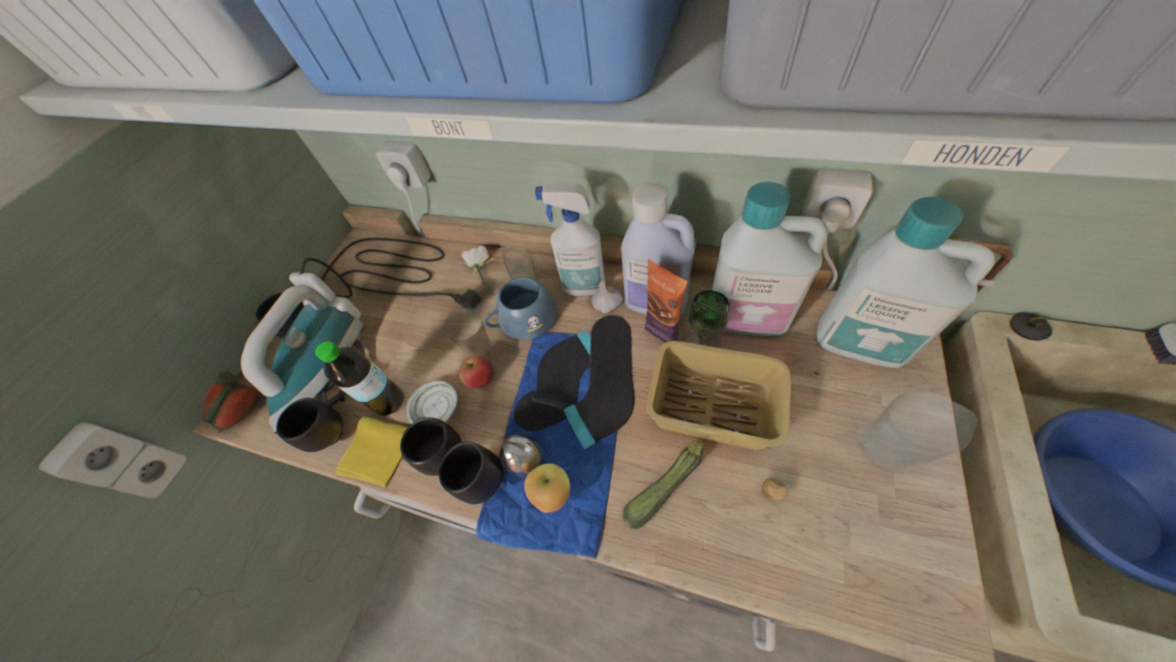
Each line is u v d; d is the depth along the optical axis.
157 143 0.713
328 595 1.281
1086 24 0.245
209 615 0.942
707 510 0.643
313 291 0.815
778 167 0.694
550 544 0.642
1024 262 0.712
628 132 0.359
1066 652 0.538
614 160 0.769
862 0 0.264
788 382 0.664
